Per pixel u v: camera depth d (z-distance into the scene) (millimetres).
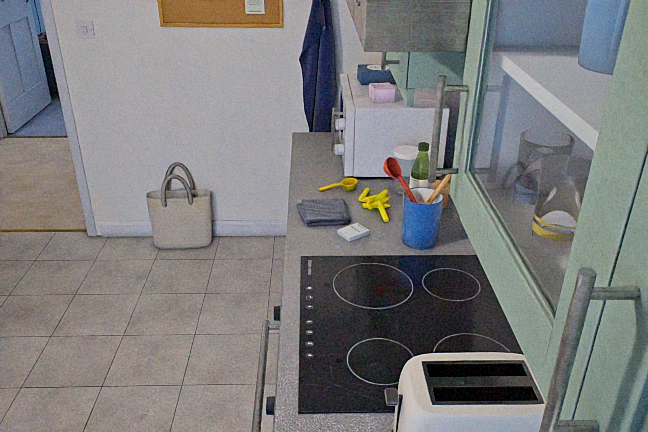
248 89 3249
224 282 3218
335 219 1893
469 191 857
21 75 5293
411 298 1549
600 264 475
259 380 1552
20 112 5261
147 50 3140
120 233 3627
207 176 3483
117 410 2423
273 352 2732
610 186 459
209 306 3031
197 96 3260
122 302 3055
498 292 728
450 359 1076
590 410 494
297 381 1292
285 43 3140
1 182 4289
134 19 3066
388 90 2110
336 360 1341
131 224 3602
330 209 1951
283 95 3270
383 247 1783
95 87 3224
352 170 2181
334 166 2308
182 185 3506
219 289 3161
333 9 3067
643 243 414
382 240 1819
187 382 2562
